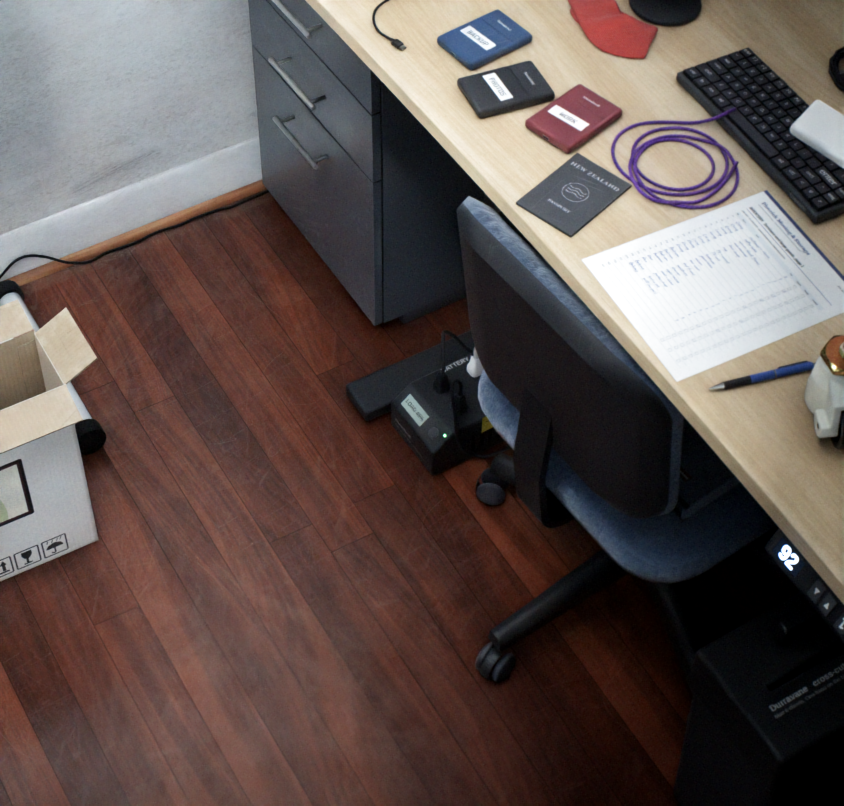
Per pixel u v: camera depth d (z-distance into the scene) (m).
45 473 2.778
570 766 2.533
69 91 3.180
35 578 2.912
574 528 2.842
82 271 3.414
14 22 3.026
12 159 3.229
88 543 2.945
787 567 1.725
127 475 3.044
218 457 3.048
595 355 1.987
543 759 2.549
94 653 2.792
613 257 2.005
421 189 2.982
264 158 3.412
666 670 2.625
